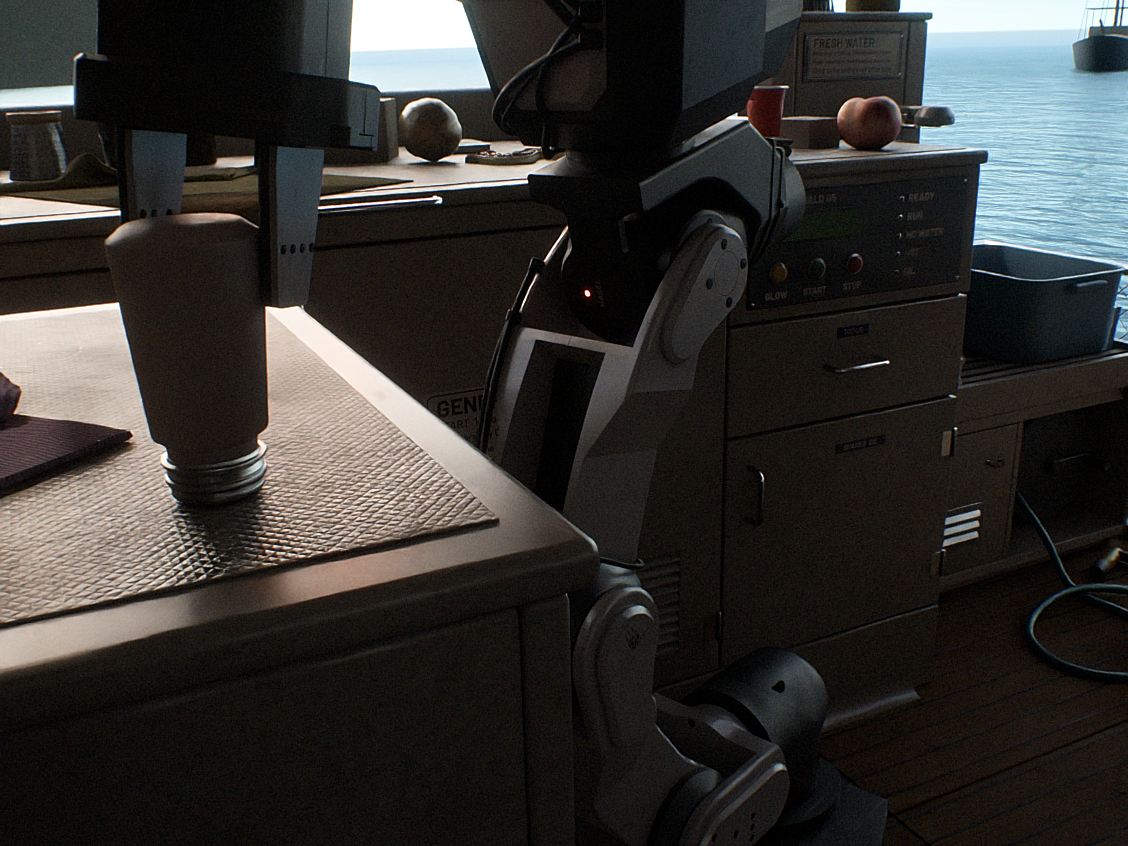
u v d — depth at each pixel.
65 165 1.562
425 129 1.607
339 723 0.369
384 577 0.368
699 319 0.966
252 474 0.430
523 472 1.028
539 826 0.421
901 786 1.705
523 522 0.409
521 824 0.417
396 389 0.580
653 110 0.865
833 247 1.603
